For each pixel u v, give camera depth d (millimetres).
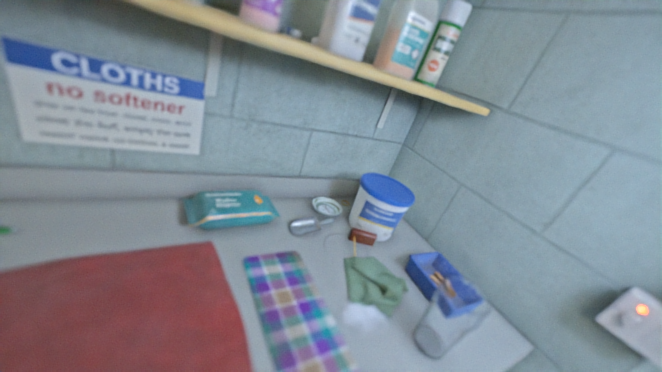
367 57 729
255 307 485
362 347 484
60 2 436
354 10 482
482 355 555
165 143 606
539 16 640
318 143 808
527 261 642
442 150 842
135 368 358
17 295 392
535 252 629
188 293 466
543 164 621
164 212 617
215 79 582
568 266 580
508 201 680
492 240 709
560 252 592
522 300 649
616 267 524
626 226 515
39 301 393
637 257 504
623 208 518
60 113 500
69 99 495
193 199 642
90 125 528
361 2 482
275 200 805
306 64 663
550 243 606
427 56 692
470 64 774
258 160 744
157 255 510
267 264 576
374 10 509
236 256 573
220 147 674
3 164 504
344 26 489
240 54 584
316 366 426
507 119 687
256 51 595
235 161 714
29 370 331
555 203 601
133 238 530
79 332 374
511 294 668
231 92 617
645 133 501
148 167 621
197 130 623
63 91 486
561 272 590
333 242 720
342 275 625
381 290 608
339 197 950
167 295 451
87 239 499
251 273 542
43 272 426
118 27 476
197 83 572
